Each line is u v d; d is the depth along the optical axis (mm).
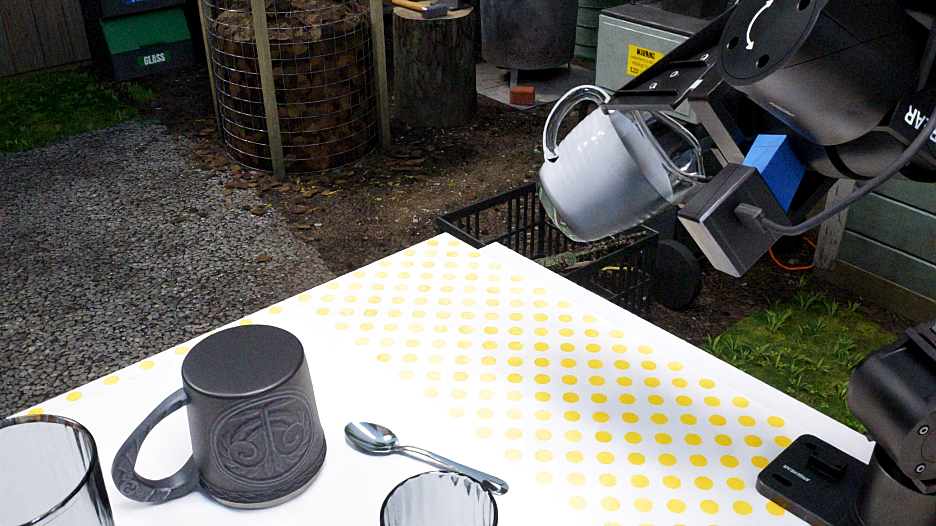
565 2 3457
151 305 2197
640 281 2066
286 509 591
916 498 510
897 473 528
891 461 535
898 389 487
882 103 354
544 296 831
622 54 2103
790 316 2077
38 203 2745
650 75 526
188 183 2861
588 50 3976
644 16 2053
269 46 2647
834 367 1928
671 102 480
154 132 3286
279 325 791
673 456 633
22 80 3924
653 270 2017
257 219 2618
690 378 715
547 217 2606
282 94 2770
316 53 2724
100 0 3669
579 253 2013
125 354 2009
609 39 2122
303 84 2756
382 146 3101
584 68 3898
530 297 830
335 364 738
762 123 453
